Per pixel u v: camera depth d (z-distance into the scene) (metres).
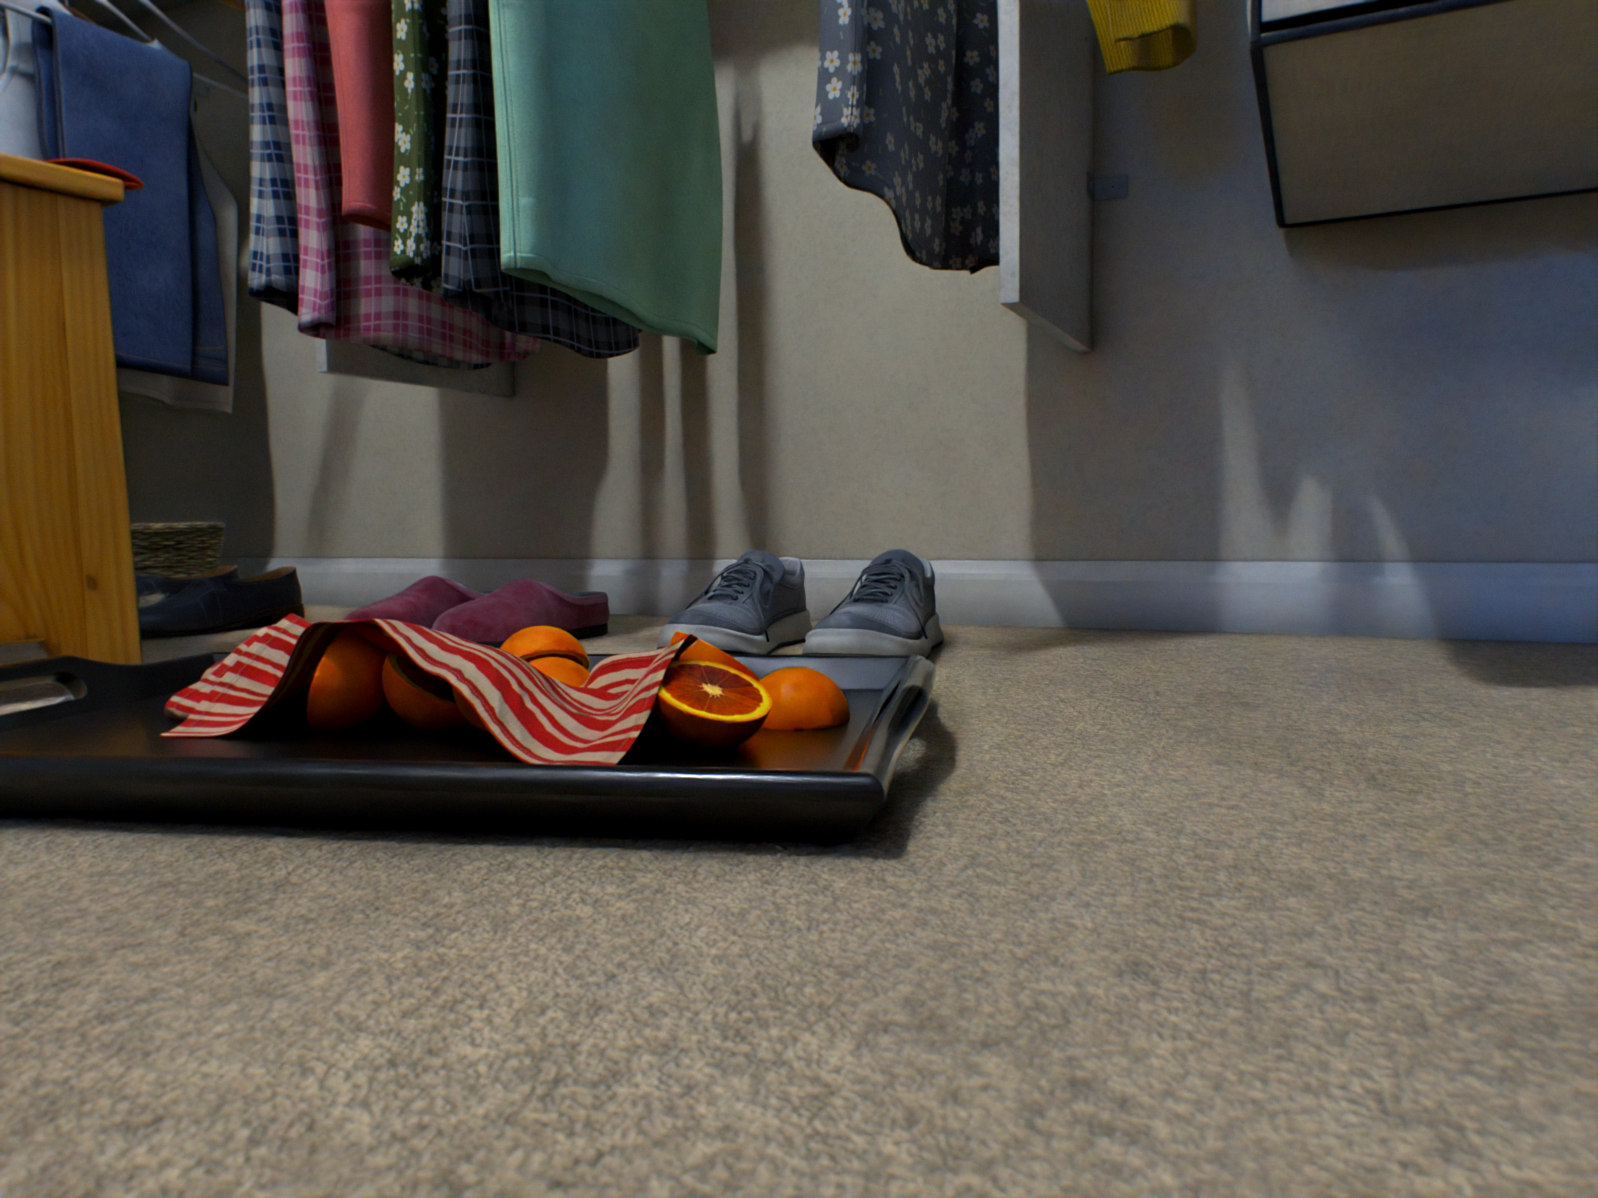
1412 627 1.197
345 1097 0.278
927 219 1.094
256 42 1.200
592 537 1.676
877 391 1.457
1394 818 0.510
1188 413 1.291
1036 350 1.362
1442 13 0.679
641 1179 0.242
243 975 0.354
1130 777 0.596
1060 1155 0.248
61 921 0.405
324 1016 0.324
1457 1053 0.291
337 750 0.638
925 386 1.428
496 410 1.737
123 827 0.530
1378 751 0.648
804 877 0.441
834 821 0.468
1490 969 0.343
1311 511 1.242
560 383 1.679
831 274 1.472
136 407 2.118
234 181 1.952
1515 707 0.780
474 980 0.347
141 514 2.137
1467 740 0.674
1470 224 1.155
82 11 1.986
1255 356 1.254
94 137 1.540
